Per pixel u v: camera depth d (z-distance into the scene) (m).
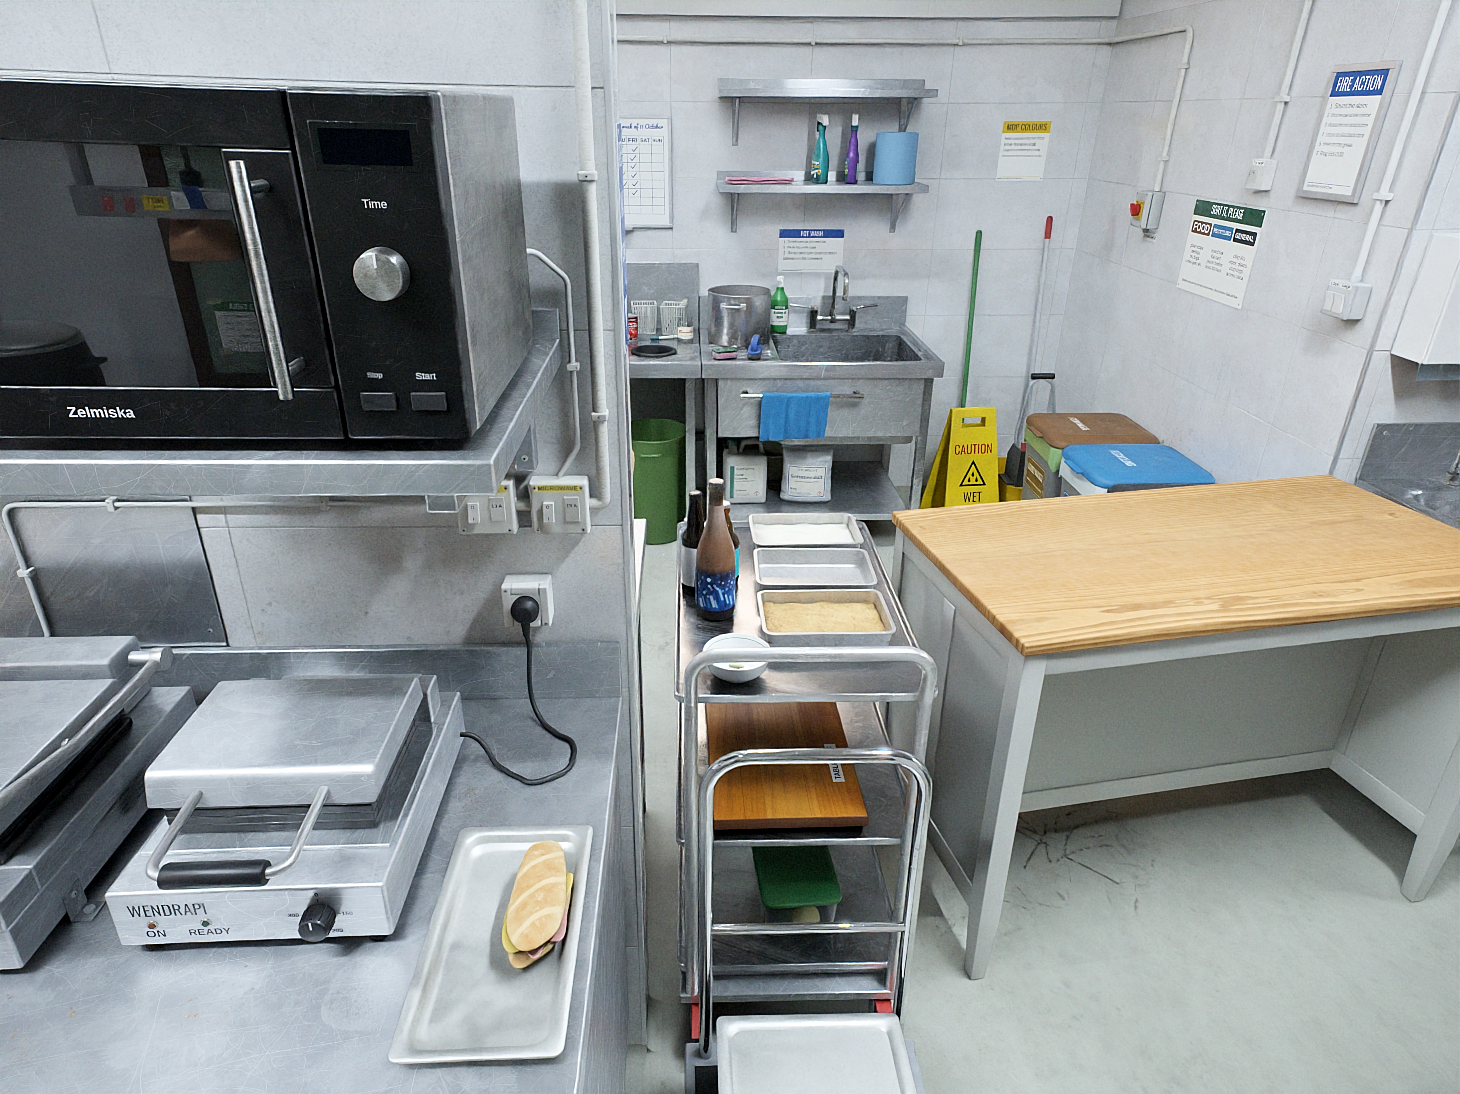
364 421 0.826
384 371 0.808
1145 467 3.146
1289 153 2.788
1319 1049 1.960
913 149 3.872
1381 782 2.361
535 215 1.216
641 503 4.044
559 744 1.409
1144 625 1.750
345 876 1.040
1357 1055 1.951
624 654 1.510
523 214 1.109
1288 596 1.862
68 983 1.034
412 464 0.827
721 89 3.706
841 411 3.791
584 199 1.185
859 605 1.867
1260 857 2.445
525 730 1.440
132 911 1.030
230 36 1.121
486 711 1.484
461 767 1.359
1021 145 4.070
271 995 1.017
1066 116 4.033
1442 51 2.255
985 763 1.912
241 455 0.833
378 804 1.104
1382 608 1.840
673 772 2.717
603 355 1.279
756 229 4.185
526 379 1.078
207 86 0.712
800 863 2.005
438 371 0.809
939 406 4.573
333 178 0.741
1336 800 2.652
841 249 4.232
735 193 3.892
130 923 1.038
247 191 0.704
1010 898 2.301
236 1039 0.971
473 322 0.844
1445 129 2.239
